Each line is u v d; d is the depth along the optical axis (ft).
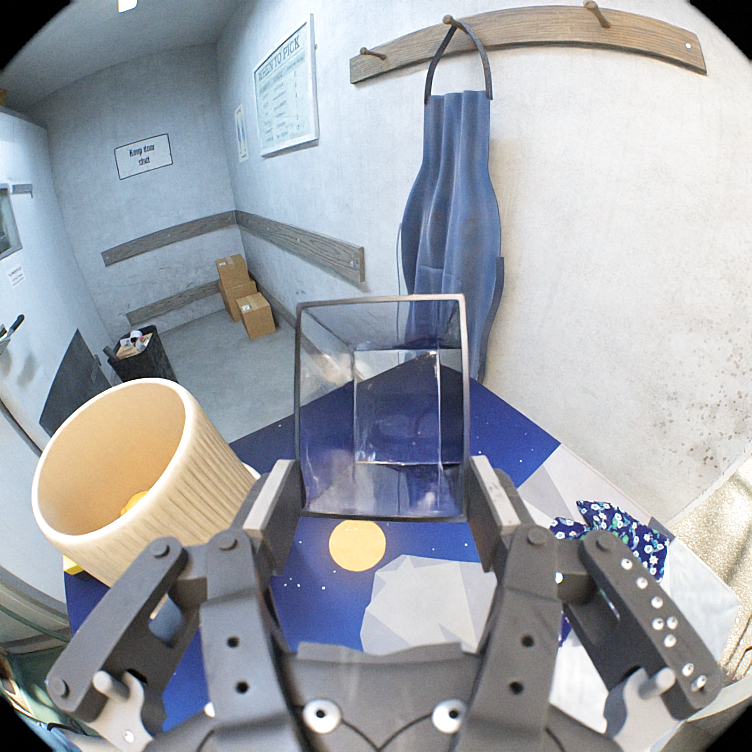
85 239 5.571
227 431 5.384
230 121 5.583
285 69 2.853
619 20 0.430
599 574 0.168
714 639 0.553
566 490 1.458
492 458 1.661
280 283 6.778
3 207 1.873
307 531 1.347
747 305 0.769
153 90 4.387
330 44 2.081
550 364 2.020
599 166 1.154
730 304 0.857
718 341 0.977
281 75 2.949
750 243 0.637
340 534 1.339
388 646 0.947
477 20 1.020
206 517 0.802
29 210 2.695
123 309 7.364
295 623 1.010
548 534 0.211
